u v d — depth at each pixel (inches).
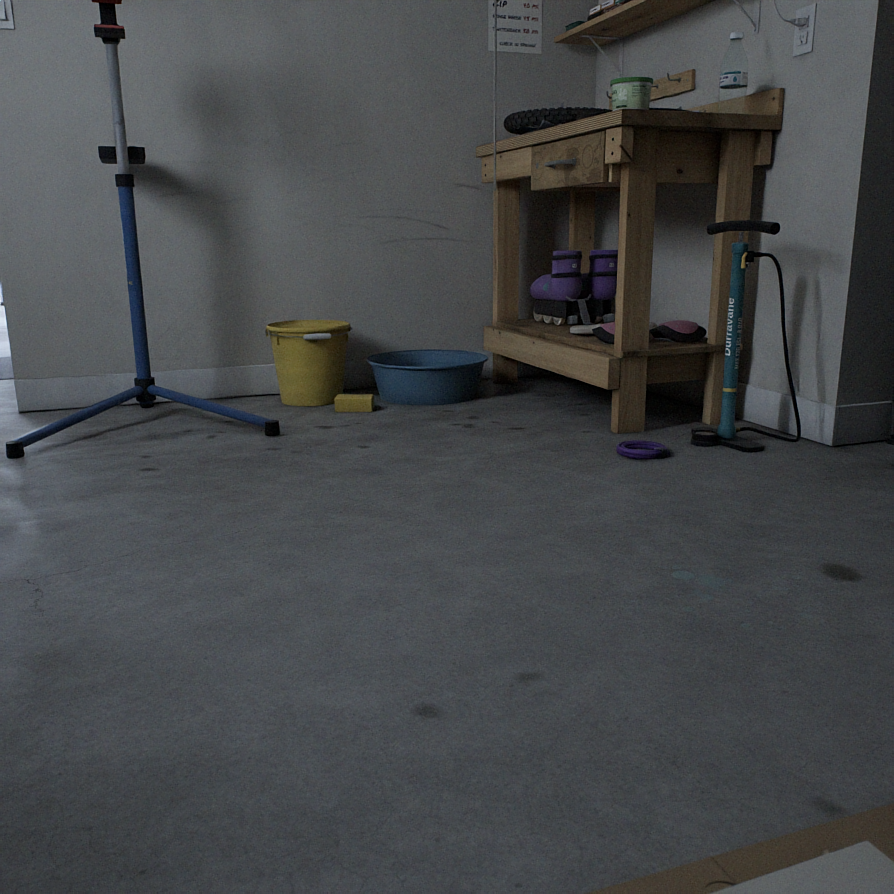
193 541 62.83
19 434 97.44
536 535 63.35
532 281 129.55
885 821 32.20
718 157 93.18
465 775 35.44
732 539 62.12
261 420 95.71
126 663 45.01
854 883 27.45
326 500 72.18
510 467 81.71
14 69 100.91
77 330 109.73
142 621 49.89
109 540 63.22
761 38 92.65
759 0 92.19
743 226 84.37
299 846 31.43
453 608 51.19
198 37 106.68
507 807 33.44
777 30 90.31
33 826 32.64
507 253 122.18
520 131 117.87
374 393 120.19
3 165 102.78
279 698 41.46
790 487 74.48
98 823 32.77
